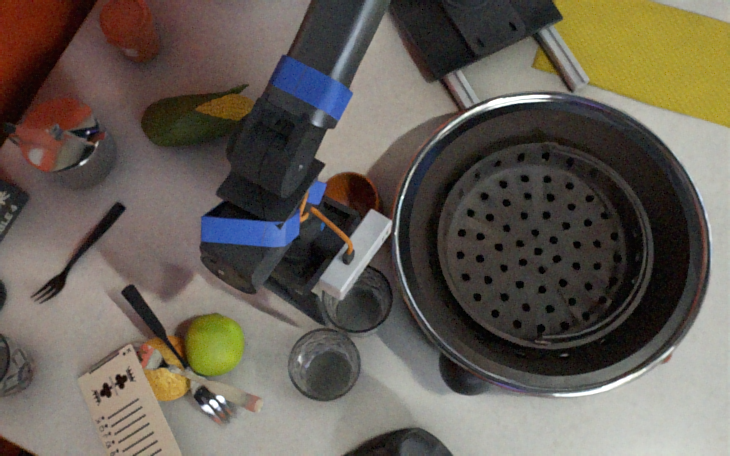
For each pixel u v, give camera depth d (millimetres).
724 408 929
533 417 931
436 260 946
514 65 1059
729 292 967
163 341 927
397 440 897
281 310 972
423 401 938
